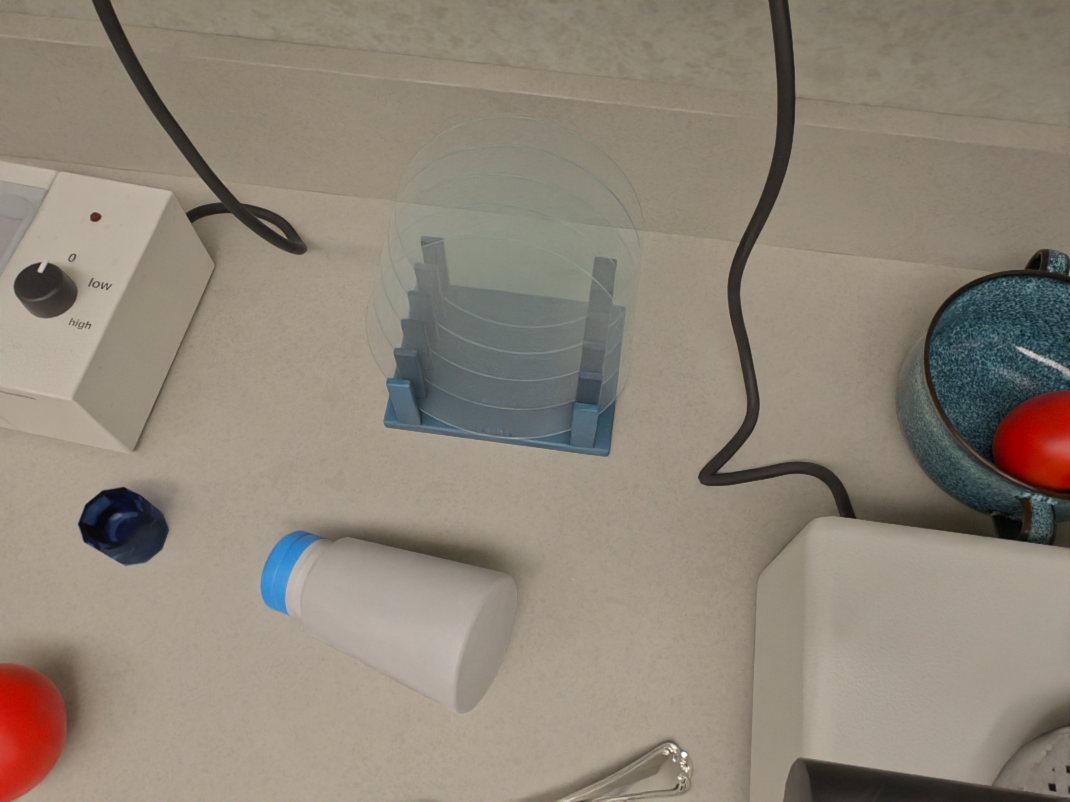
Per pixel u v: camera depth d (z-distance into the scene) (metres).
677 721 0.401
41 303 0.397
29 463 0.454
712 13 0.396
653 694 0.406
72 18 0.454
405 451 0.458
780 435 0.462
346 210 0.524
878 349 0.484
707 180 0.470
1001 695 0.306
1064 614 0.318
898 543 0.329
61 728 0.374
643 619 0.421
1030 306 0.449
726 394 0.472
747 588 0.427
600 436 0.453
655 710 0.403
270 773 0.391
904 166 0.440
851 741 0.299
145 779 0.390
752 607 0.423
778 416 0.467
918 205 0.464
